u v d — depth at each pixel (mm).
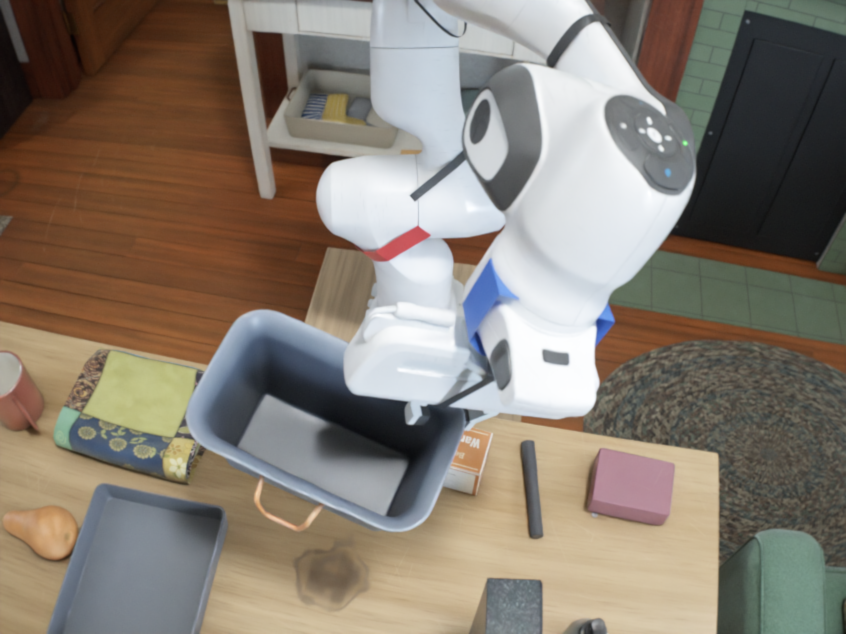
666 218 424
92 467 941
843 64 1656
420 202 923
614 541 903
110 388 978
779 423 1852
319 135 2199
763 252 2240
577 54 603
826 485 1738
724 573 1149
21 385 919
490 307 481
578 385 485
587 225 427
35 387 966
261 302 2062
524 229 464
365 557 885
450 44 870
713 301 2104
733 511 1699
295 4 1752
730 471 1767
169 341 1971
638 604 851
